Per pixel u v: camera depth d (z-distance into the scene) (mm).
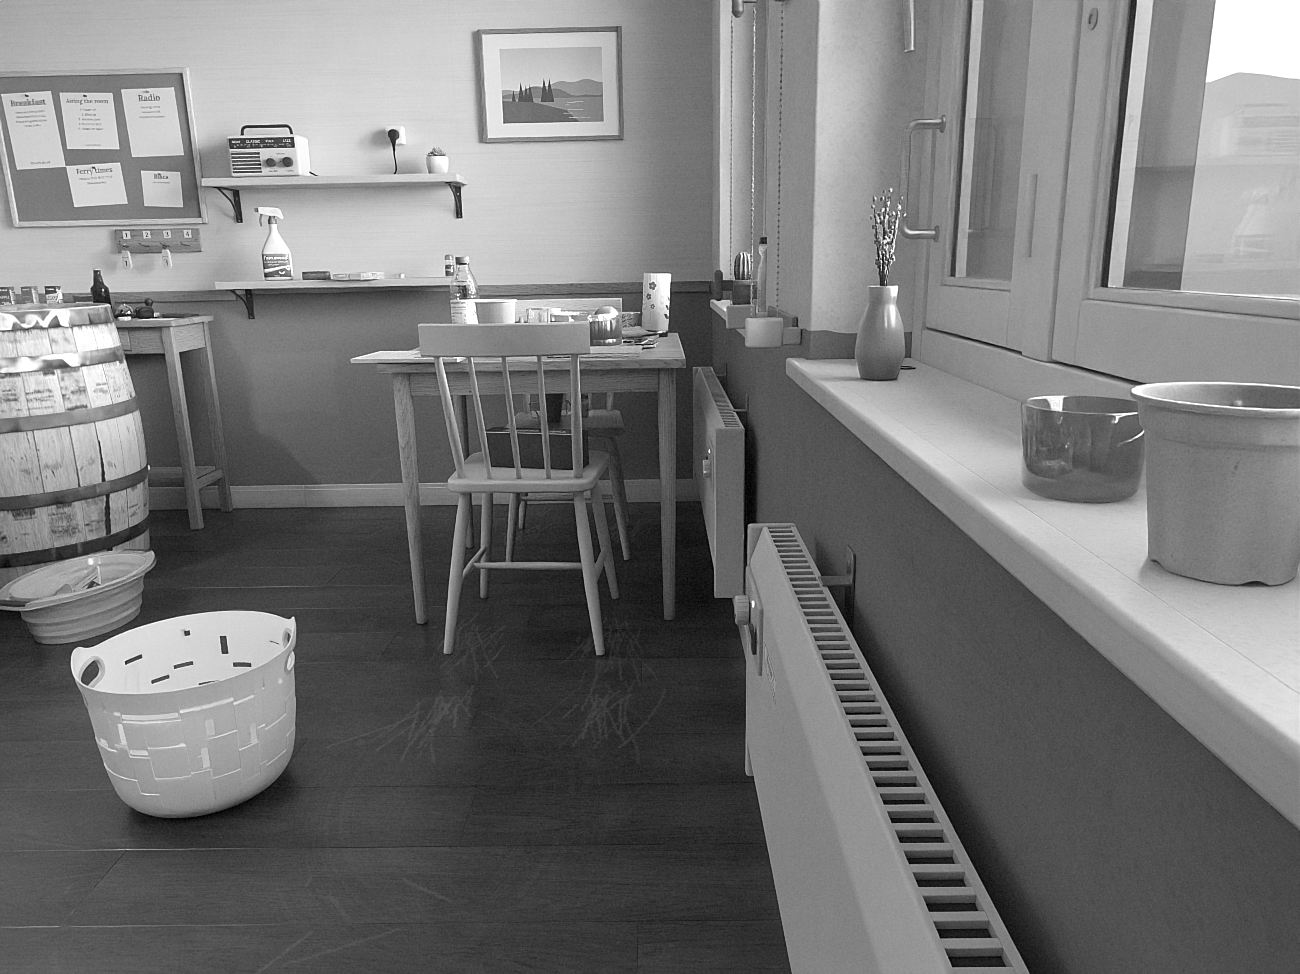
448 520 3637
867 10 1257
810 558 1180
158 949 1384
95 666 2369
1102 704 477
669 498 2496
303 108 3493
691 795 1753
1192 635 374
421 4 3400
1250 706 316
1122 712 456
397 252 3622
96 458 2855
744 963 1335
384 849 1609
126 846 1631
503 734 1991
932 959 513
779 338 1434
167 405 3782
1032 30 928
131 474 2994
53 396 2740
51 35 3438
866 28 1263
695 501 3847
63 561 2734
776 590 1126
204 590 2907
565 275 3638
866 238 1332
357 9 3407
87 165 3539
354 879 1533
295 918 1444
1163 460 436
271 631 1907
